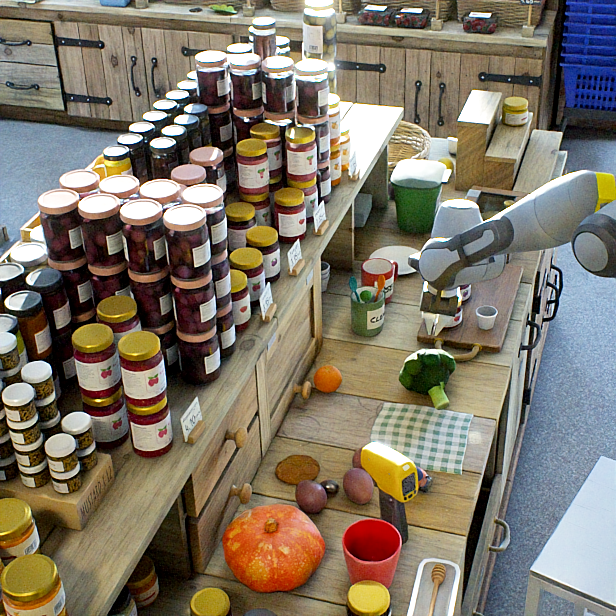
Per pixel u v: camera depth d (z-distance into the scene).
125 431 1.793
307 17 2.807
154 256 1.814
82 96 5.076
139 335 1.696
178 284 1.817
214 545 1.981
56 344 1.887
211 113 2.443
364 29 4.453
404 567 1.949
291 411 2.337
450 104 4.532
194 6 4.744
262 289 2.130
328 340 2.559
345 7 4.550
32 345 1.797
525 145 3.259
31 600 1.365
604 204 1.792
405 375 2.320
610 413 3.292
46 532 1.636
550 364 3.512
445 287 2.068
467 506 2.075
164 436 1.754
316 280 2.398
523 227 1.903
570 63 4.511
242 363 1.988
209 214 1.825
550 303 3.321
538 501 2.981
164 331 1.901
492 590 2.718
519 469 3.093
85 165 4.890
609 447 3.161
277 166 2.378
